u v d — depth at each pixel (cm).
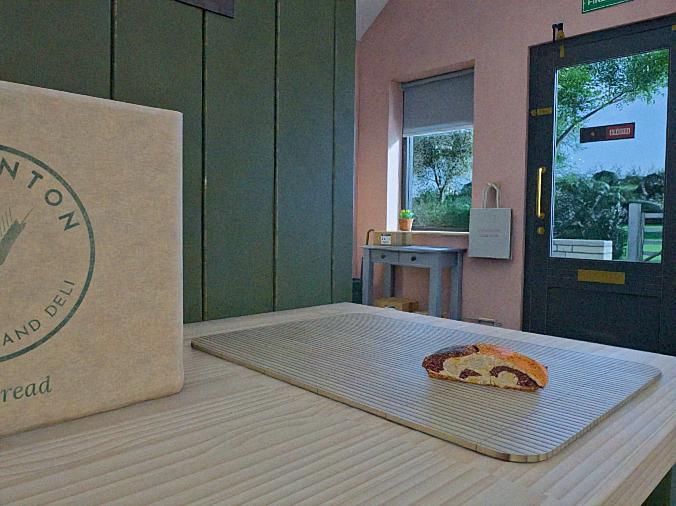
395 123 434.9
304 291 83.9
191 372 46.8
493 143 361.1
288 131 80.1
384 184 433.9
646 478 31.5
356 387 41.8
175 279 40.3
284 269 80.8
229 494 25.9
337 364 48.5
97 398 36.1
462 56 376.8
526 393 40.7
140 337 38.6
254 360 49.4
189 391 41.6
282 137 79.4
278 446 31.6
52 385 34.0
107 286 36.5
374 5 422.8
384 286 425.9
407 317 75.8
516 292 351.8
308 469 28.7
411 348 55.0
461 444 31.8
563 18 323.4
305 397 40.6
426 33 399.0
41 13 55.7
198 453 30.5
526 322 350.3
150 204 38.7
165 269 39.7
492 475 28.2
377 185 439.5
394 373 45.8
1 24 53.1
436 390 41.2
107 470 28.1
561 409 37.1
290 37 79.5
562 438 32.0
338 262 88.9
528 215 347.3
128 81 62.7
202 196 71.1
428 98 418.9
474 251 365.2
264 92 76.7
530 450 30.3
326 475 28.1
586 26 313.5
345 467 29.0
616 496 27.5
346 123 88.7
